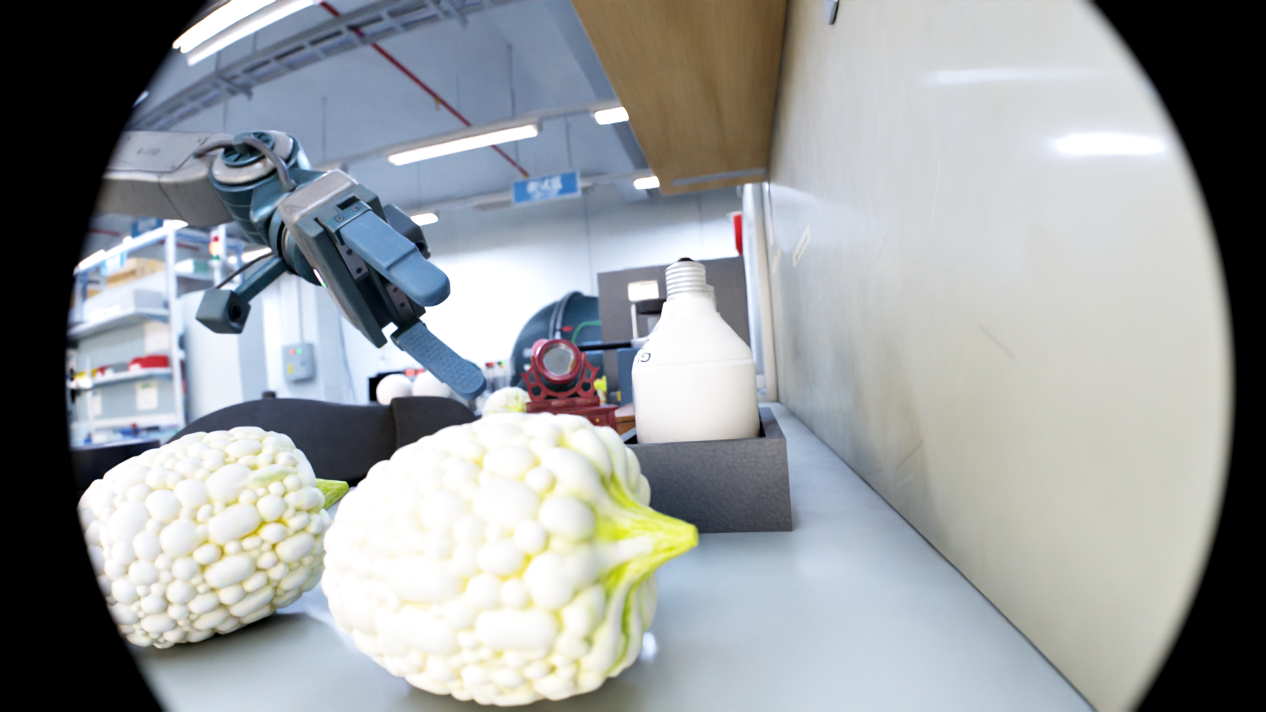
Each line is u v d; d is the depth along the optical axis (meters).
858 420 0.362
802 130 0.492
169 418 2.549
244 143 0.320
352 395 6.684
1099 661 0.103
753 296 2.047
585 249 6.035
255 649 0.169
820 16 0.345
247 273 6.950
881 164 0.255
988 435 0.164
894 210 0.243
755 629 0.171
